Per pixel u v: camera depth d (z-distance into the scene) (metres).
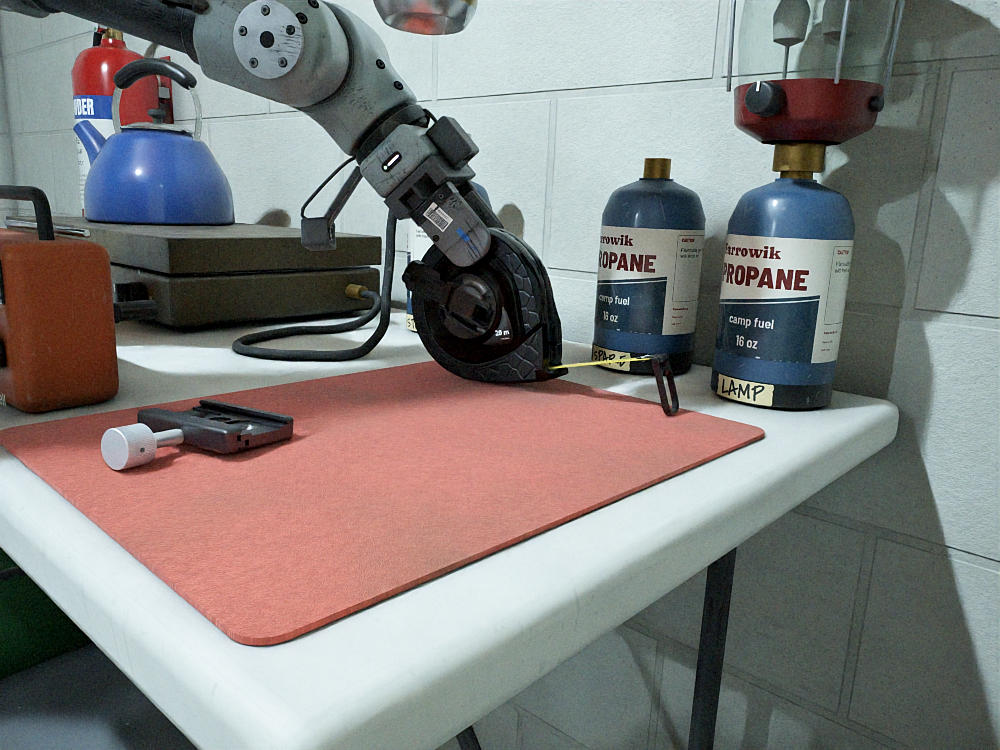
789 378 0.600
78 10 0.560
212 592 0.291
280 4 0.510
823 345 0.599
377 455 0.453
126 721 1.310
